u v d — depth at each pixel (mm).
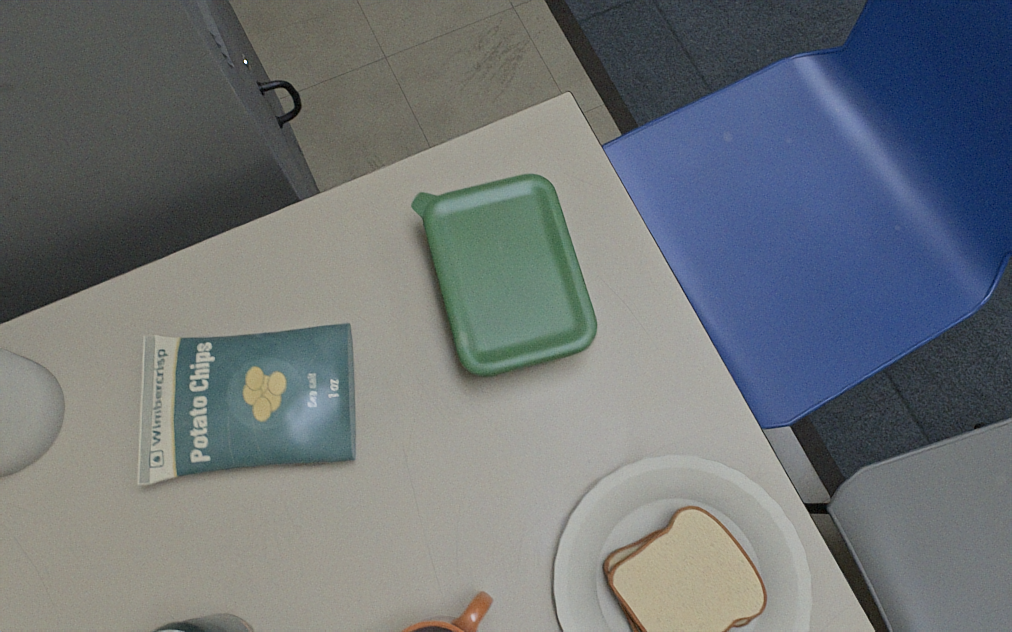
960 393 1533
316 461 733
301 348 753
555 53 1748
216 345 755
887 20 1094
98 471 756
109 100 664
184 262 817
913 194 1148
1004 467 1034
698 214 1144
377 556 735
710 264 1125
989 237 1086
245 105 758
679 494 748
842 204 1159
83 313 801
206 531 740
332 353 753
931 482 1021
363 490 752
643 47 1753
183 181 807
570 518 729
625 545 737
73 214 778
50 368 784
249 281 811
